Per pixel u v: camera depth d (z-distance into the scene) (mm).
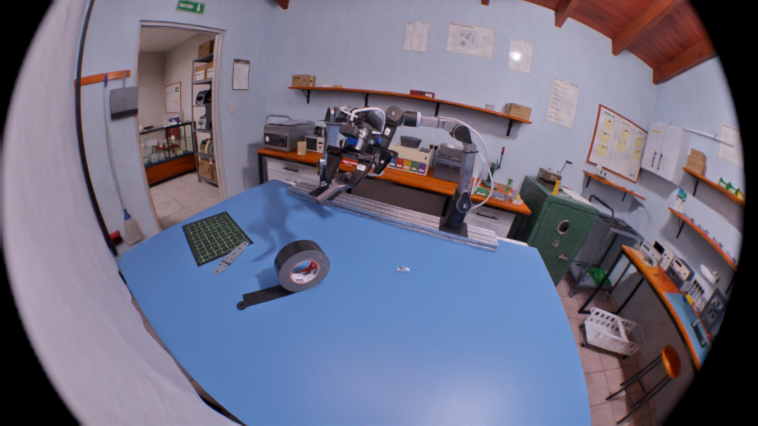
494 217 1415
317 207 1002
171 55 2744
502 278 659
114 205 914
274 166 1953
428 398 303
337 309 507
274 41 2039
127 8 467
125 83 778
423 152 1632
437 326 481
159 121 3307
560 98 1362
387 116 707
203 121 2478
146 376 63
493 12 1297
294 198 1056
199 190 2598
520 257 780
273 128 1831
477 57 1520
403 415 269
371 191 2320
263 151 1865
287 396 278
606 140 1268
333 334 437
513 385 301
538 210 1330
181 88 2891
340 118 810
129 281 363
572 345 358
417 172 1690
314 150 1992
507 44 1377
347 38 1808
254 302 474
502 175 1808
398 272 666
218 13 1276
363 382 334
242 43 1712
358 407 281
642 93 883
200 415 90
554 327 436
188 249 579
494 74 1525
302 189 1072
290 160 1798
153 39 1884
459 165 1486
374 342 430
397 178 1557
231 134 2023
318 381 323
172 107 3159
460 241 844
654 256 641
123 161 951
